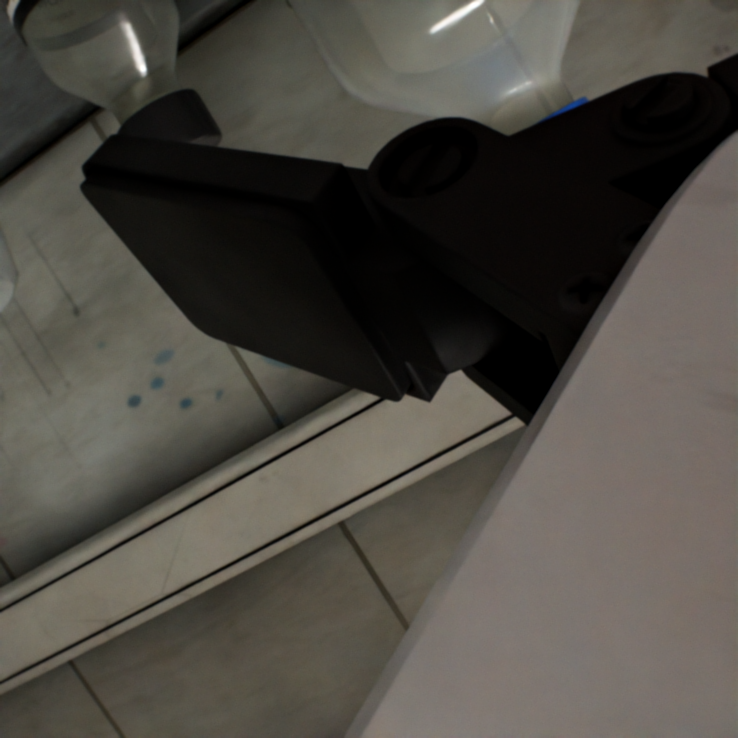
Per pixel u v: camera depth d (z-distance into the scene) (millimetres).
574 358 51
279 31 307
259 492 319
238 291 96
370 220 81
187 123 239
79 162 329
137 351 342
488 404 299
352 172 88
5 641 352
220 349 336
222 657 366
